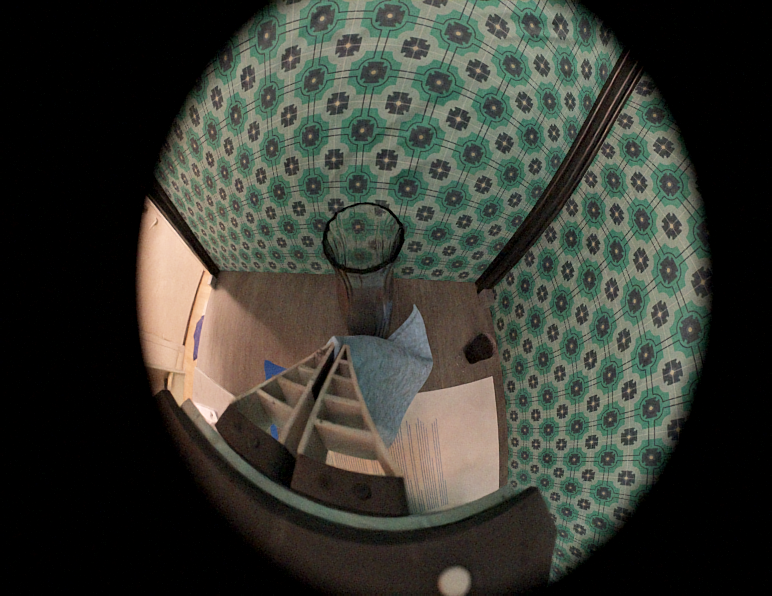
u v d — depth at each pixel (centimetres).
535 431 17.5
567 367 15.6
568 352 16.1
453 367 29.3
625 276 6.9
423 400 25.0
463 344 32.0
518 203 21.3
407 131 12.8
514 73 5.5
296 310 24.7
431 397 25.6
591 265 13.1
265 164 8.9
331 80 5.5
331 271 29.6
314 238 22.0
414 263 31.4
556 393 16.3
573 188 14.0
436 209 22.0
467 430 23.7
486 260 33.1
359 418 5.1
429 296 34.8
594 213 11.4
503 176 17.7
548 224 20.8
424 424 22.9
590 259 13.3
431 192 19.7
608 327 9.4
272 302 22.9
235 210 10.0
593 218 11.7
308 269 27.7
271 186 11.9
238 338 15.0
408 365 20.3
